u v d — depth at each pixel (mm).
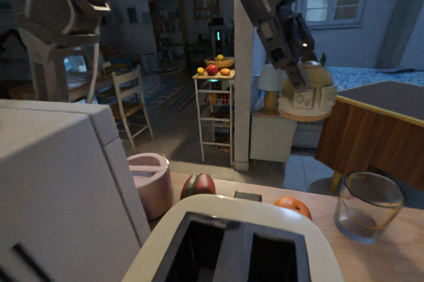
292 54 253
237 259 149
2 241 151
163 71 3995
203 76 1555
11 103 268
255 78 1660
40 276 179
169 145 2320
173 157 2103
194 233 192
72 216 205
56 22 291
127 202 288
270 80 1396
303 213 354
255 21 290
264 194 456
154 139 2466
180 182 508
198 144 2299
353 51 4399
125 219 287
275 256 176
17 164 155
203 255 209
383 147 1118
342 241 351
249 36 1296
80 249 218
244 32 1293
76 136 201
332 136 1402
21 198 160
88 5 292
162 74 5639
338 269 141
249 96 1492
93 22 343
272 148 1673
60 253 196
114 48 5345
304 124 1919
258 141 1677
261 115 1546
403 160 1044
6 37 3122
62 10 283
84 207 218
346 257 327
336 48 4458
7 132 182
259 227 171
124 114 2005
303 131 1956
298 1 4241
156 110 3317
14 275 160
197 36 5156
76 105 243
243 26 1278
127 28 5569
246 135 1662
